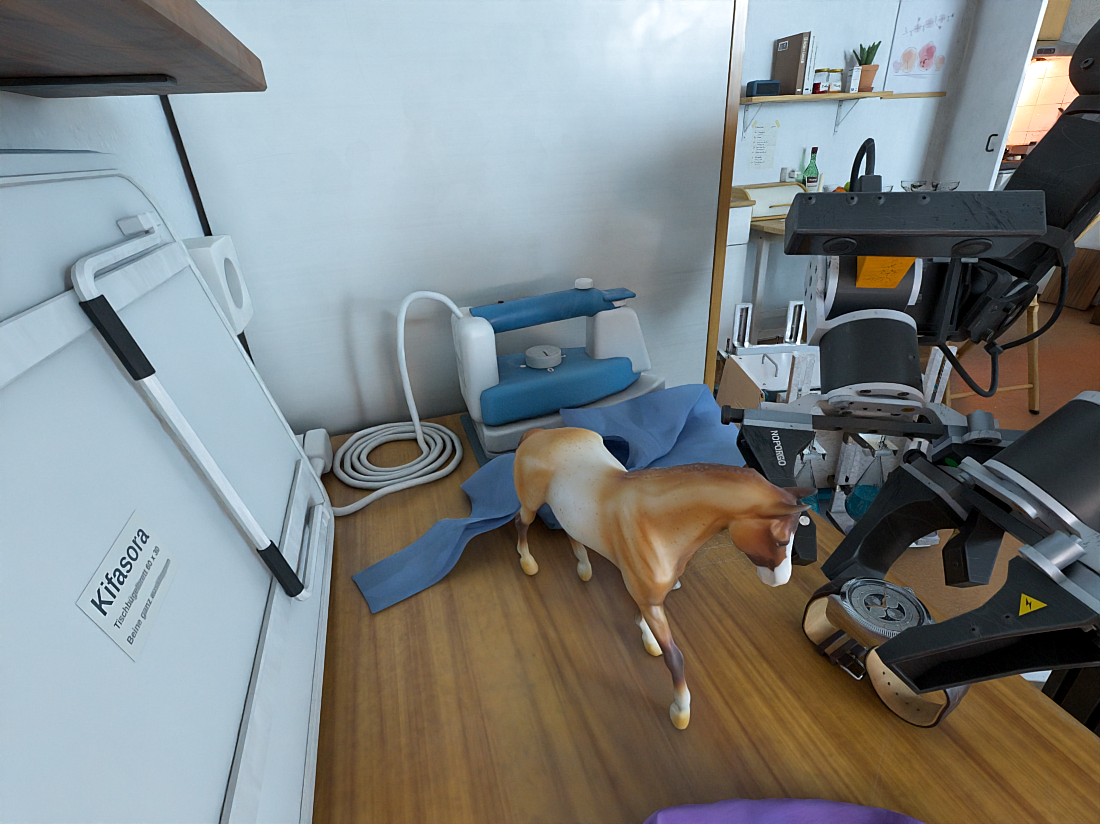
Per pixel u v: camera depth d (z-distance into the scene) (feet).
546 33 1.719
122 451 0.699
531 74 1.754
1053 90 11.063
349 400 2.015
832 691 0.978
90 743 0.497
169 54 0.637
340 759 0.917
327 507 1.314
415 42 1.623
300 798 0.800
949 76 9.354
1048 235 1.473
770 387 5.042
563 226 1.993
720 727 0.930
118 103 1.259
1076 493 0.778
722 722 0.938
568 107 1.829
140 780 0.536
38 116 0.932
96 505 0.617
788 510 0.699
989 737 0.891
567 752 0.906
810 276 1.246
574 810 0.827
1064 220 1.456
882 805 0.811
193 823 0.582
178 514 0.767
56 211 0.753
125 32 0.522
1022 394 7.854
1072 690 1.778
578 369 1.777
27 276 0.648
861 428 1.077
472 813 0.831
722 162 2.089
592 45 1.774
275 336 1.843
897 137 9.537
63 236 0.748
